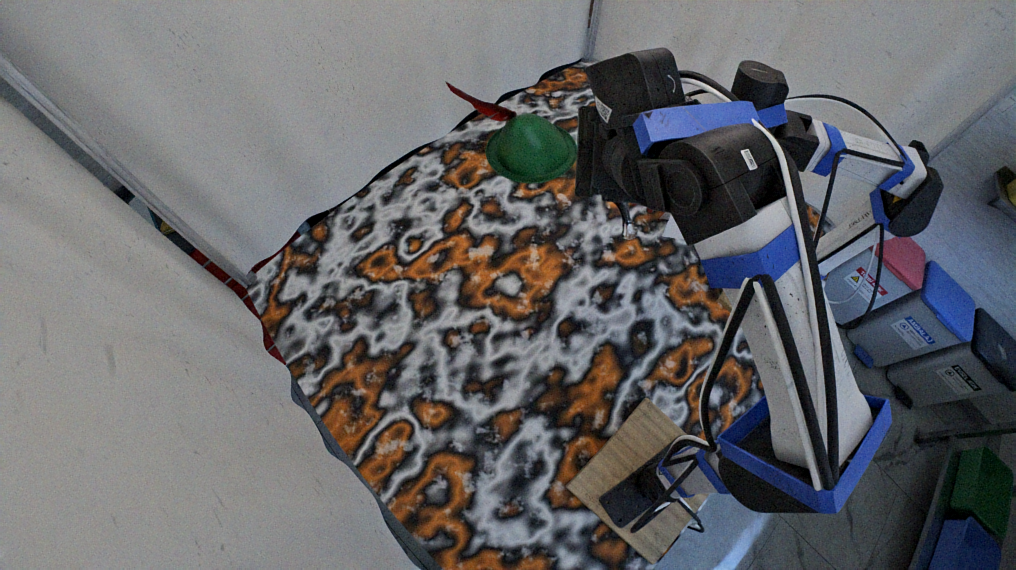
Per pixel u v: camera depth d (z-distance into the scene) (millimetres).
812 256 176
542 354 702
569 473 599
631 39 1005
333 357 697
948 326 1025
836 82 639
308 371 682
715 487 322
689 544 1193
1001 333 971
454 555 532
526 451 619
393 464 605
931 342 1136
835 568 1061
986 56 365
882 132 355
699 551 1175
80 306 240
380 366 690
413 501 575
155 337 339
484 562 527
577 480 579
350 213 860
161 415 265
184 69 417
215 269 860
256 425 431
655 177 219
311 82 606
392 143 887
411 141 928
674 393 660
